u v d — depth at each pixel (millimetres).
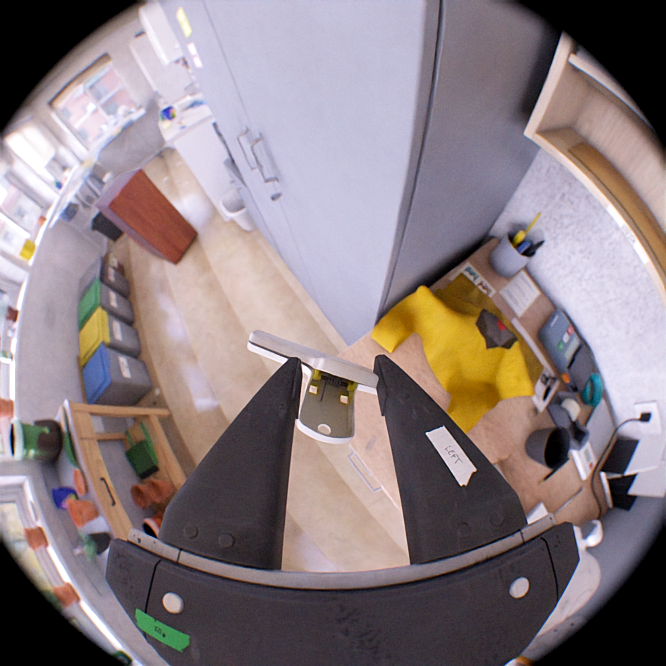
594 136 107
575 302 362
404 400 89
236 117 351
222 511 51
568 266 339
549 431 296
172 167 2274
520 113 127
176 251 1592
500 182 270
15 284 649
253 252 1600
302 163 297
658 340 144
